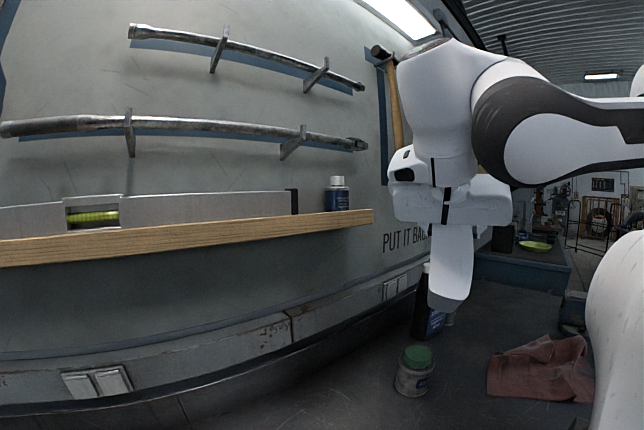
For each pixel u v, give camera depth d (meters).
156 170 0.275
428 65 0.189
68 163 0.196
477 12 3.310
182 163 0.297
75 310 0.205
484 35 4.068
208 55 0.295
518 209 1.688
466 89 0.199
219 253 0.343
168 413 0.264
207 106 0.309
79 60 0.176
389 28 0.573
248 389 0.360
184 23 0.260
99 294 0.230
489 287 0.839
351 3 0.470
